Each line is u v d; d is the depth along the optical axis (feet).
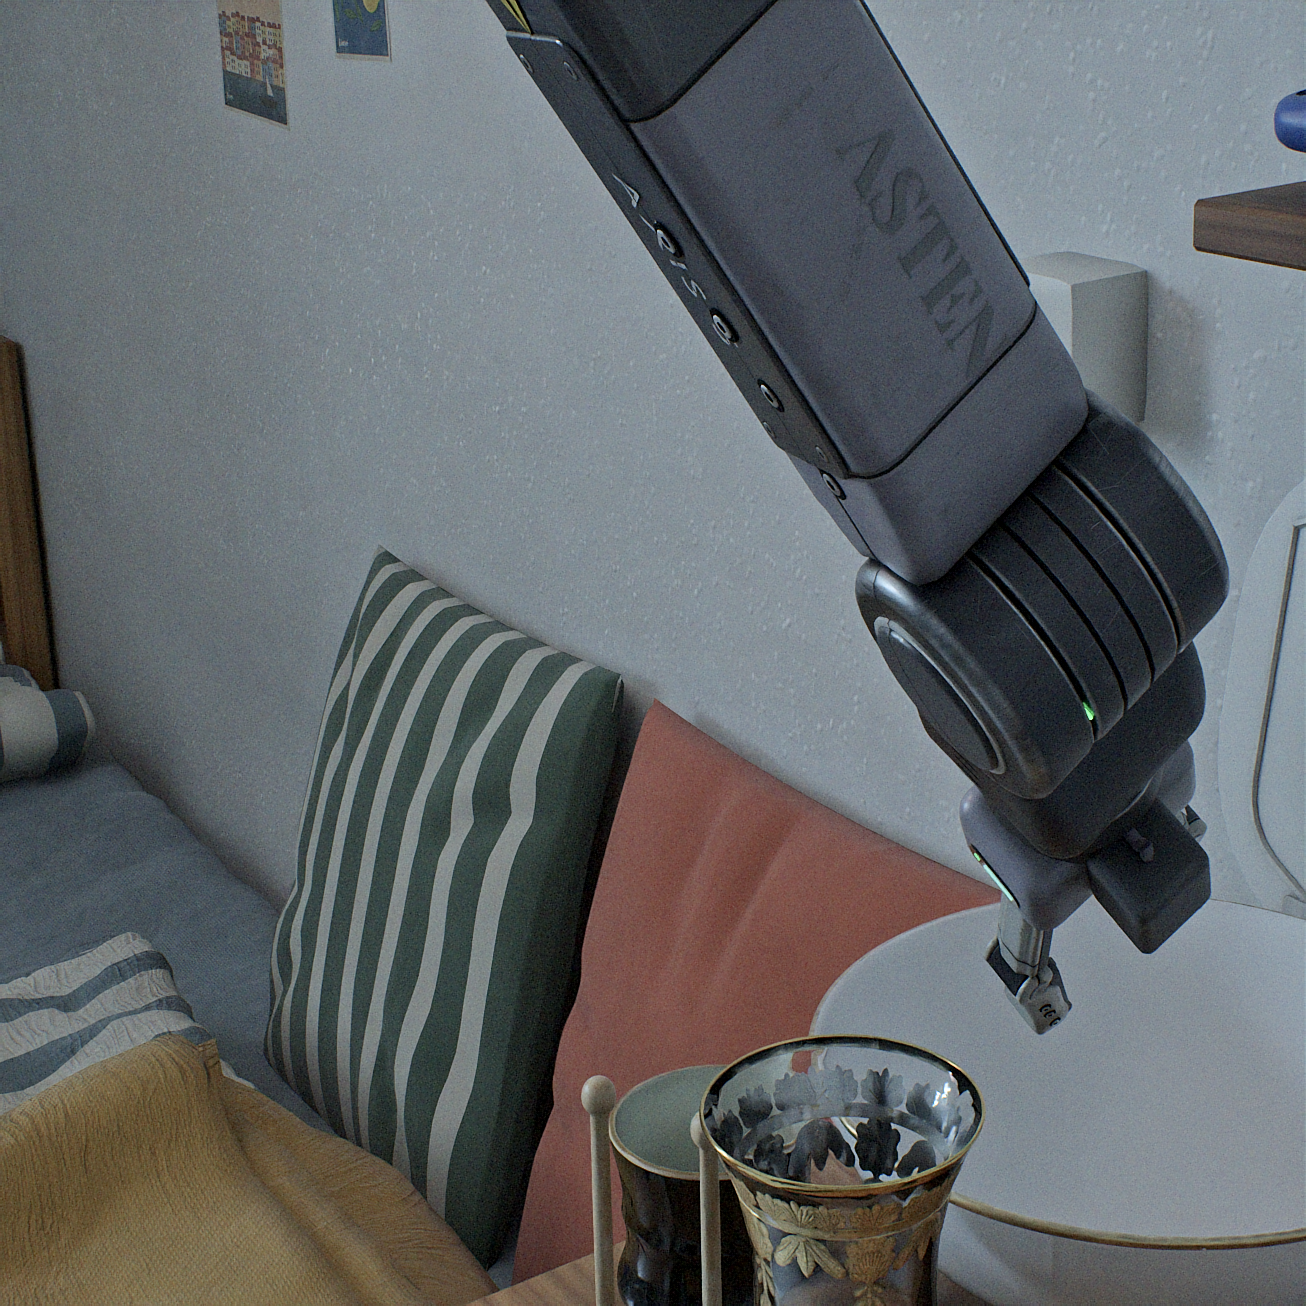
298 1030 6.007
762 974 4.439
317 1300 4.345
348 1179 4.833
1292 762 3.314
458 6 5.537
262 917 7.208
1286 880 3.315
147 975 5.979
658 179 1.407
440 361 5.957
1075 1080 3.161
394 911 5.621
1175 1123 3.107
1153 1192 3.024
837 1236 2.255
